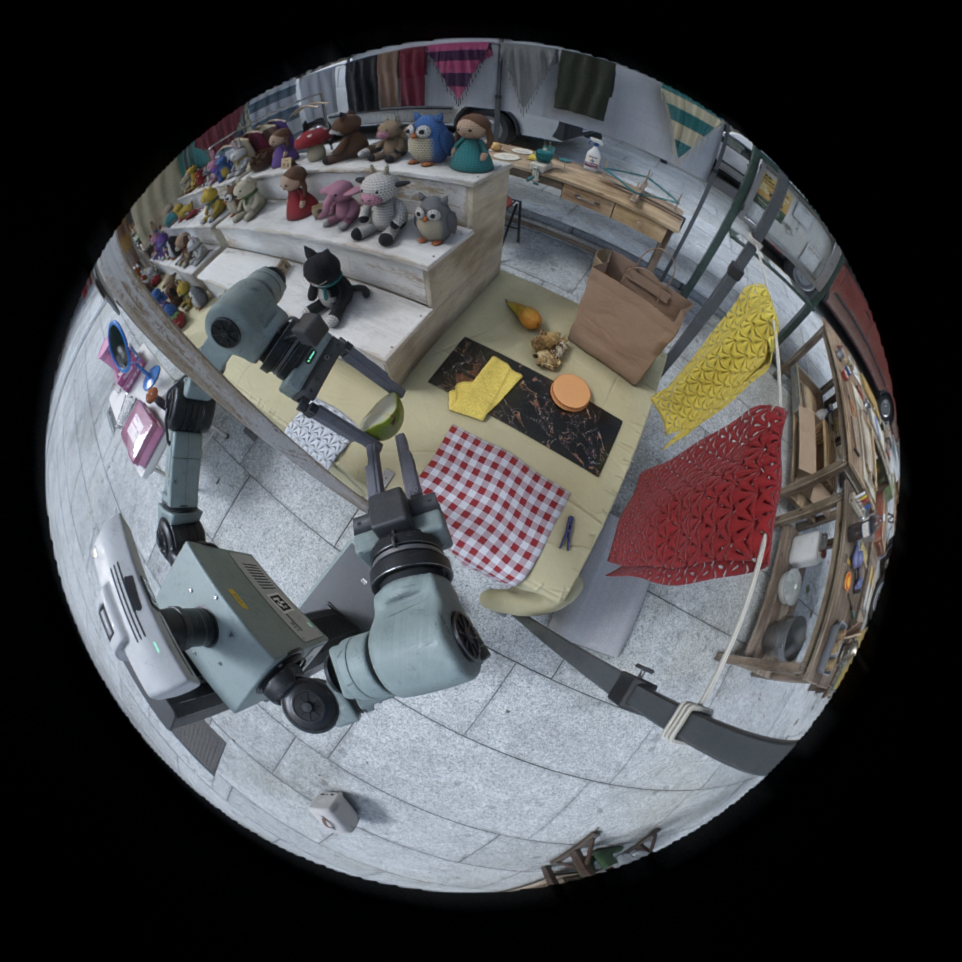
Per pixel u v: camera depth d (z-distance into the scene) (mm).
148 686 144
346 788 1047
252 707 1171
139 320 111
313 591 1189
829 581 737
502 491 710
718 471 317
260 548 1466
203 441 1650
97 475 1543
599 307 676
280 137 526
